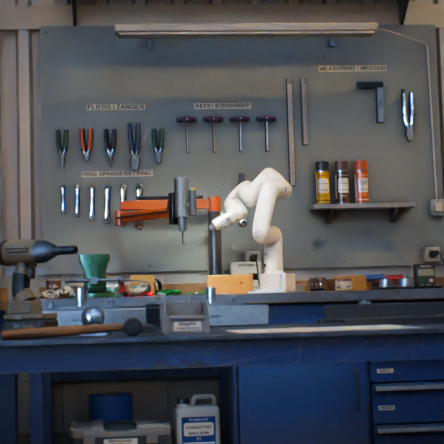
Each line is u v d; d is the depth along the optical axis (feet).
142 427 15.010
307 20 17.873
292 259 17.460
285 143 17.606
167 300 14.770
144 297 14.745
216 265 16.753
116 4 17.734
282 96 17.666
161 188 17.366
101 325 8.131
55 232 17.159
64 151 17.192
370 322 9.104
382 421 15.007
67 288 15.944
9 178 17.347
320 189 17.333
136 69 17.488
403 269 17.676
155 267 17.254
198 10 17.723
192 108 17.517
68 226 17.184
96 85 17.409
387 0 18.149
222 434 16.695
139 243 17.262
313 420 14.917
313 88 17.723
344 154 17.678
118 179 17.316
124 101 17.428
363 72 17.820
